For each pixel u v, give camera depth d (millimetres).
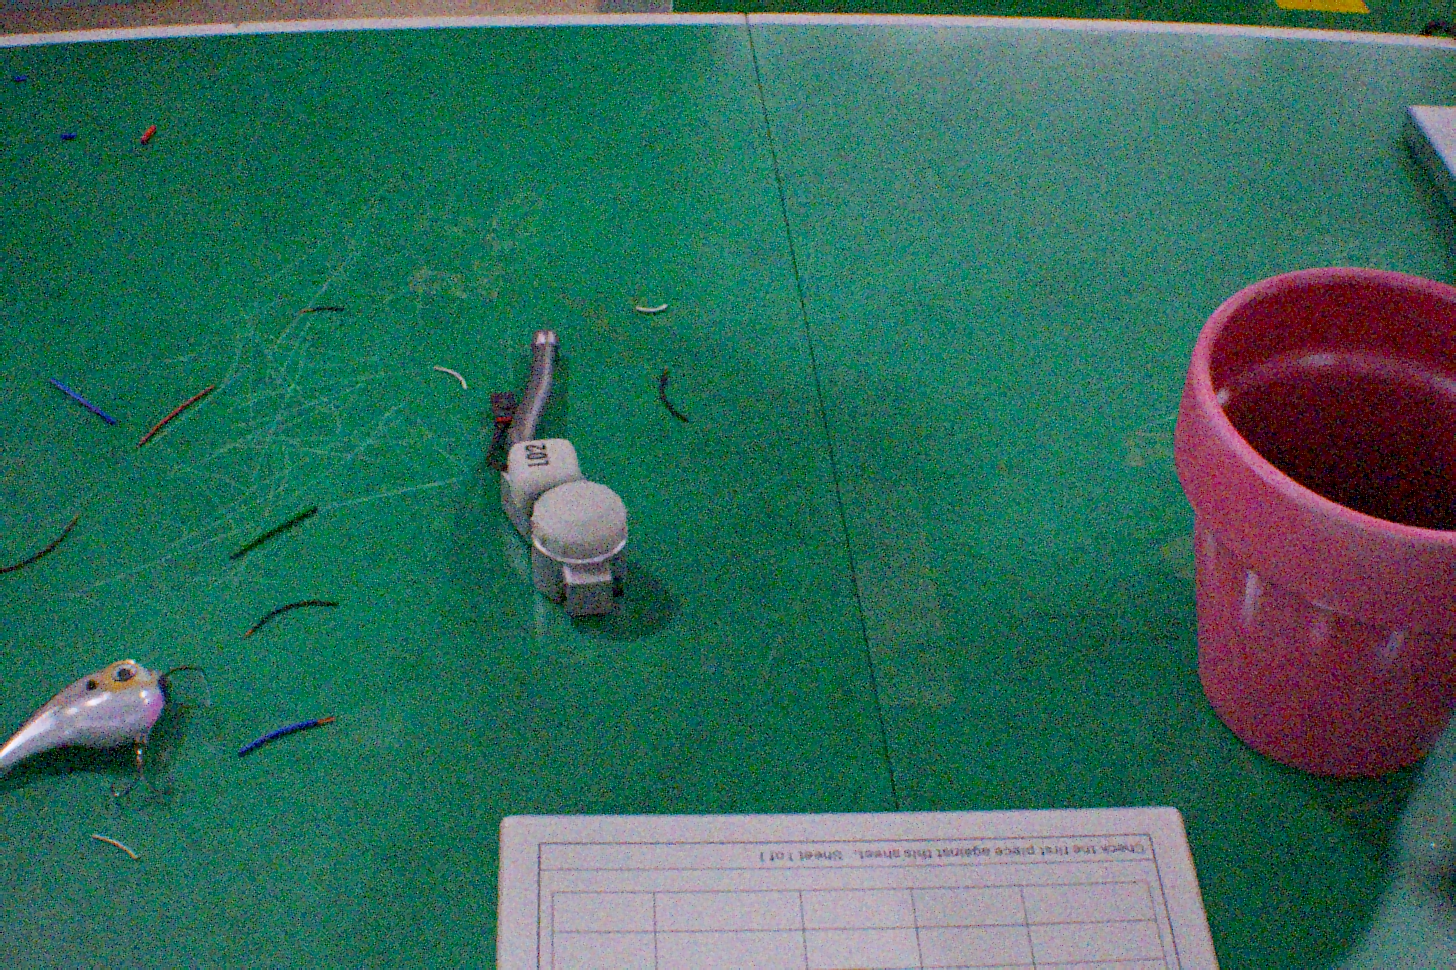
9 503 763
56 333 844
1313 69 1070
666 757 687
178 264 884
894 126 995
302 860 646
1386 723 663
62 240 895
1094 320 884
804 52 1046
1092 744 700
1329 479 731
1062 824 671
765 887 646
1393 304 698
